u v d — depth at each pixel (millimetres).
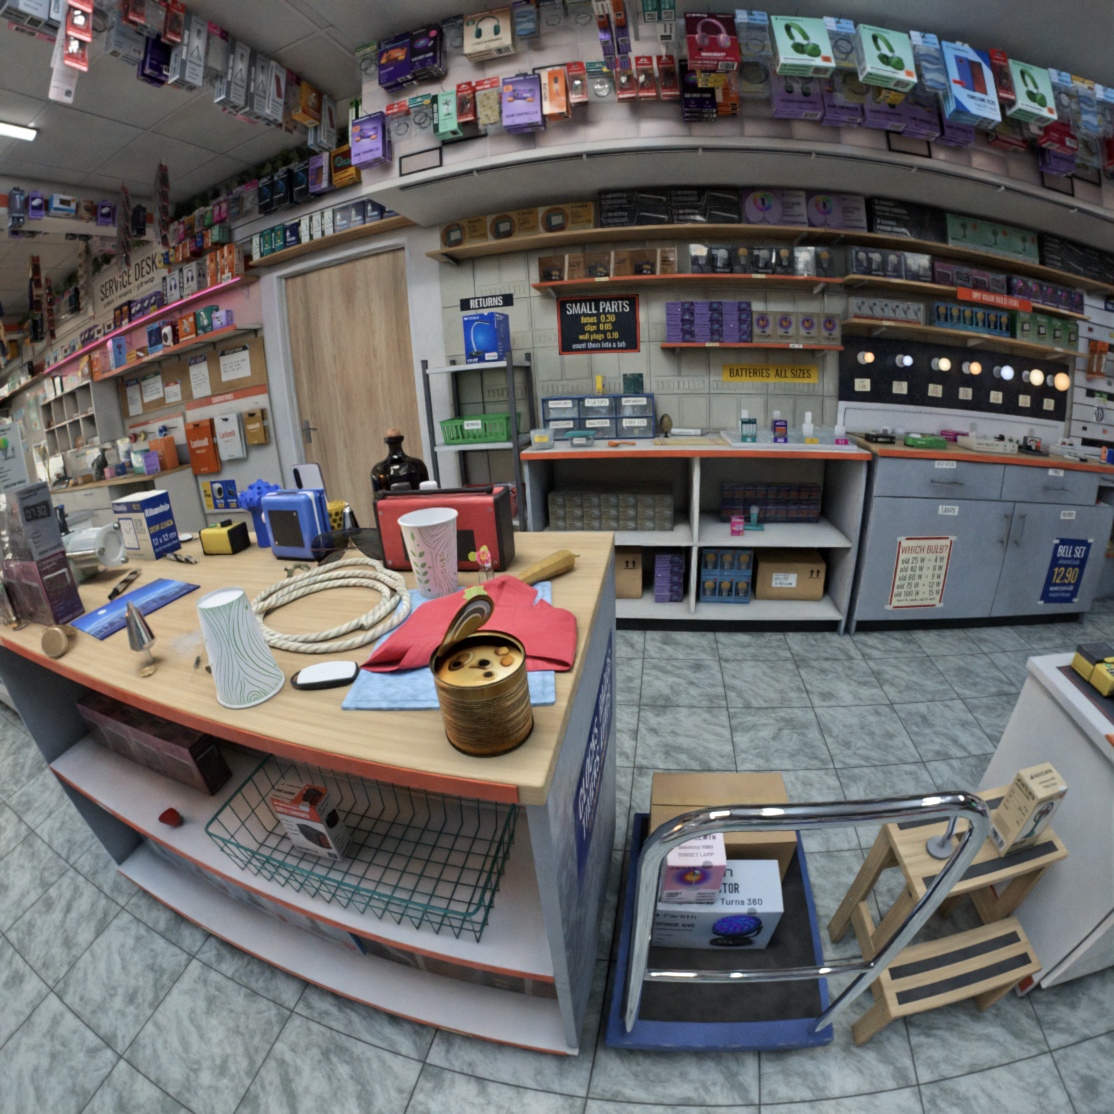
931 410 2142
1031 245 1550
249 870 614
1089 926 430
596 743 668
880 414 2217
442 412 2698
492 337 2187
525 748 384
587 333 2400
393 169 1689
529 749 383
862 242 1894
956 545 1852
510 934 550
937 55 792
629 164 1688
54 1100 325
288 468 3022
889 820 331
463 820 753
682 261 2186
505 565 740
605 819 857
